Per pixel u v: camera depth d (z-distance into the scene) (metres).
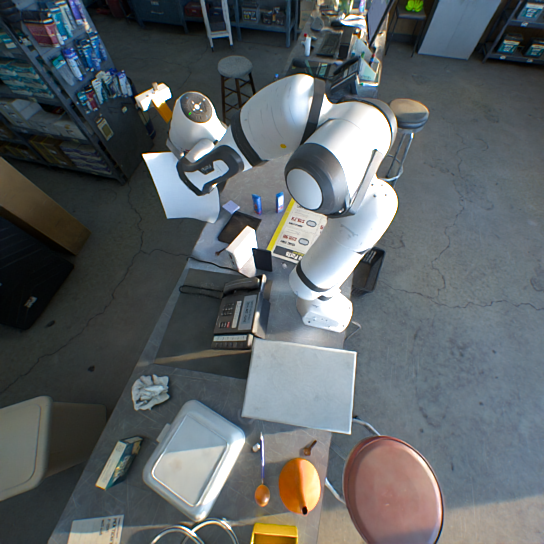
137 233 2.338
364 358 1.839
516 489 1.499
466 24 3.611
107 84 2.116
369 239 0.442
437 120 3.208
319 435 0.774
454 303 2.047
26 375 1.762
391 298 2.062
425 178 2.716
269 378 0.633
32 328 1.916
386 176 2.702
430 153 2.909
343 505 1.457
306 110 0.354
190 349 0.887
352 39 2.039
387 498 0.861
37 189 1.835
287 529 0.659
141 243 2.287
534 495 1.487
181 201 1.086
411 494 0.867
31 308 1.871
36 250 1.771
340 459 1.557
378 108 0.367
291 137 0.383
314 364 0.638
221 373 0.851
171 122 0.618
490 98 3.457
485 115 3.270
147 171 2.721
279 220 1.164
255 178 1.289
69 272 2.103
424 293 2.086
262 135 0.406
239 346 0.783
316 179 0.328
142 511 0.688
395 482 0.881
